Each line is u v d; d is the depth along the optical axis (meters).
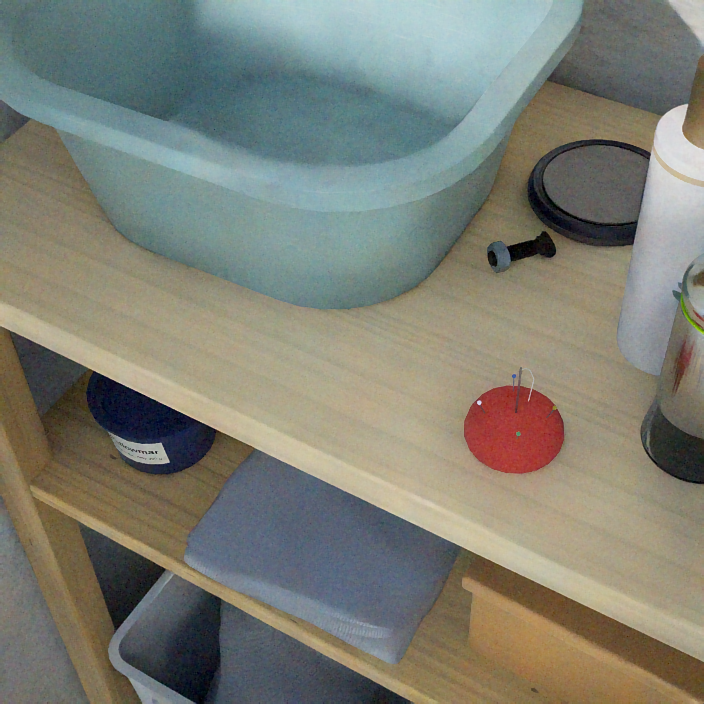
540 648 0.752
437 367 0.657
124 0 0.752
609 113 0.811
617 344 0.666
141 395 0.907
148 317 0.690
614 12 0.805
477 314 0.684
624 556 0.572
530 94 0.623
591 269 0.707
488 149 0.593
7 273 0.718
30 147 0.802
